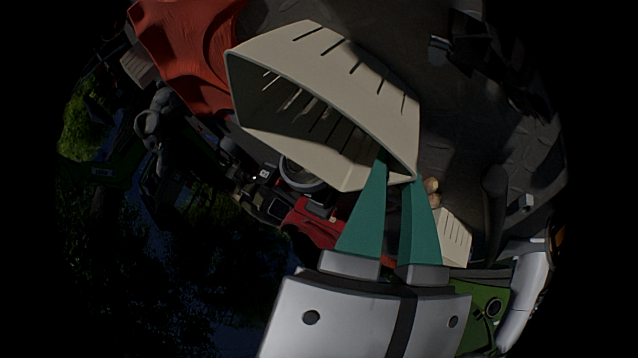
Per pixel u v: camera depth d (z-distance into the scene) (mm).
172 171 1662
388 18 55
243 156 695
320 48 75
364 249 69
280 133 157
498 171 78
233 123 379
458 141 108
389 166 109
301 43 71
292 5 69
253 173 768
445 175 158
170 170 1754
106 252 1588
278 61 62
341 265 64
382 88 85
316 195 326
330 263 65
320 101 172
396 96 88
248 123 149
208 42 120
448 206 206
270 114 156
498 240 118
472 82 54
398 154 73
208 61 160
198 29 93
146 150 1324
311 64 69
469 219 189
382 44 78
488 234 127
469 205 164
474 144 94
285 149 157
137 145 1186
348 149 177
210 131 592
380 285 59
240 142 511
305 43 72
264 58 60
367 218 78
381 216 78
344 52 81
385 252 1419
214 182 2076
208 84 222
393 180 97
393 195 236
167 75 185
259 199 1266
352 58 82
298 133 162
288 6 71
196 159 1659
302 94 168
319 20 79
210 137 673
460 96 72
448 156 132
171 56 151
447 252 190
